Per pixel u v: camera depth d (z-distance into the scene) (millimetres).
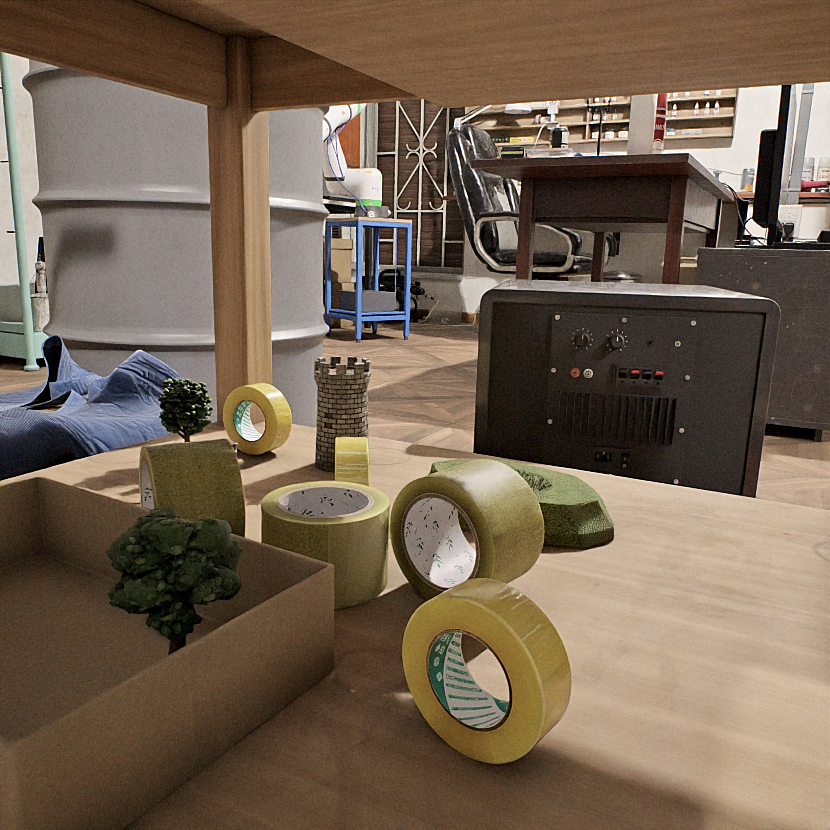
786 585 588
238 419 922
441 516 584
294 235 1549
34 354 2697
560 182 2381
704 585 584
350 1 504
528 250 2459
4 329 2734
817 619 534
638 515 738
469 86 753
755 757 384
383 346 3655
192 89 913
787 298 1908
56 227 1466
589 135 4382
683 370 1018
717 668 466
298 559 449
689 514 745
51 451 995
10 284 3068
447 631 373
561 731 401
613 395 1034
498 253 3726
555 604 546
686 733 402
